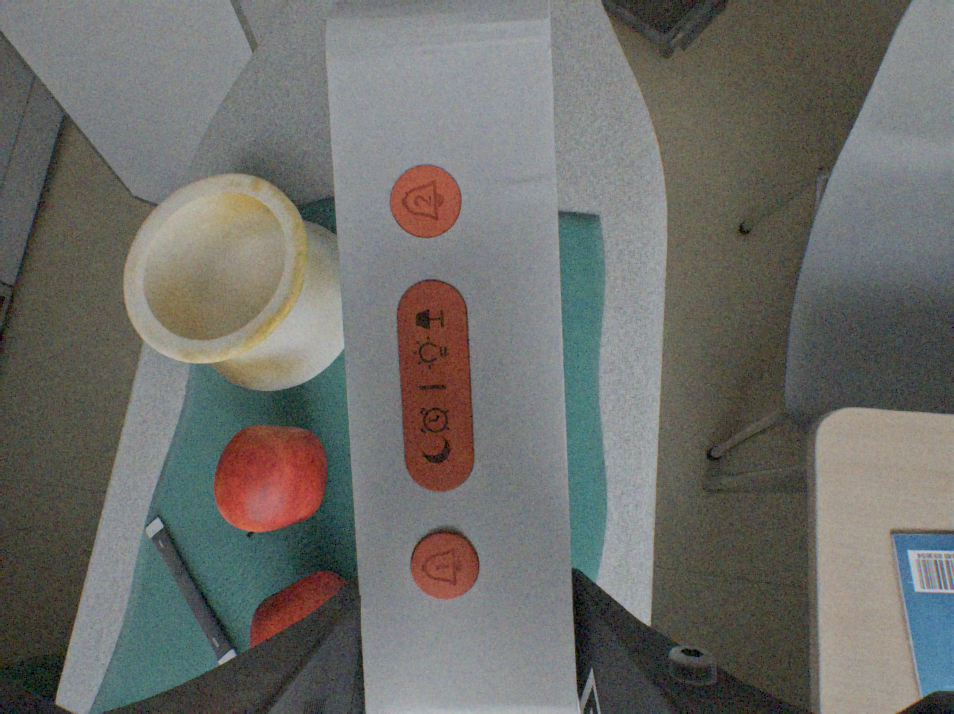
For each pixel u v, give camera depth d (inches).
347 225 4.47
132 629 15.64
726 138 51.98
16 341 61.53
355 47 4.39
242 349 13.48
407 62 4.37
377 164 4.43
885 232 30.95
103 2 32.56
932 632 16.81
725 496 45.42
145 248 14.64
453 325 4.45
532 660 4.61
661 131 53.30
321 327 15.41
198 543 15.85
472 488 4.55
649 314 15.01
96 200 63.83
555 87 17.02
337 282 15.73
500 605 4.60
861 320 30.15
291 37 19.29
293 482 13.41
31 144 63.30
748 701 2.88
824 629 17.43
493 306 4.45
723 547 44.65
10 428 59.22
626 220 15.70
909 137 30.29
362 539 4.62
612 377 14.82
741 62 53.35
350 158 4.43
